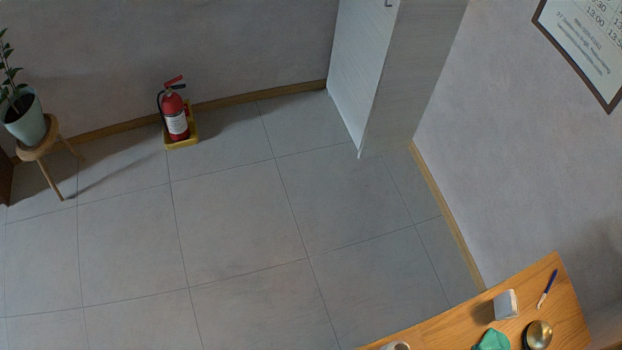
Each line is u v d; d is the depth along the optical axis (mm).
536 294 734
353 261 1801
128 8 1491
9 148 1807
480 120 1507
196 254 1759
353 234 1880
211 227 1844
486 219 1602
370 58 1644
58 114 1807
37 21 1293
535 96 1146
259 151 2116
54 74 1586
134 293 1613
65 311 1500
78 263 1653
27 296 1496
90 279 1617
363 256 1818
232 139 2149
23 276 1552
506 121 1341
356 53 1773
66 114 1835
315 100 2361
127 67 1772
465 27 1425
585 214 995
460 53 1516
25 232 1694
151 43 1713
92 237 1742
